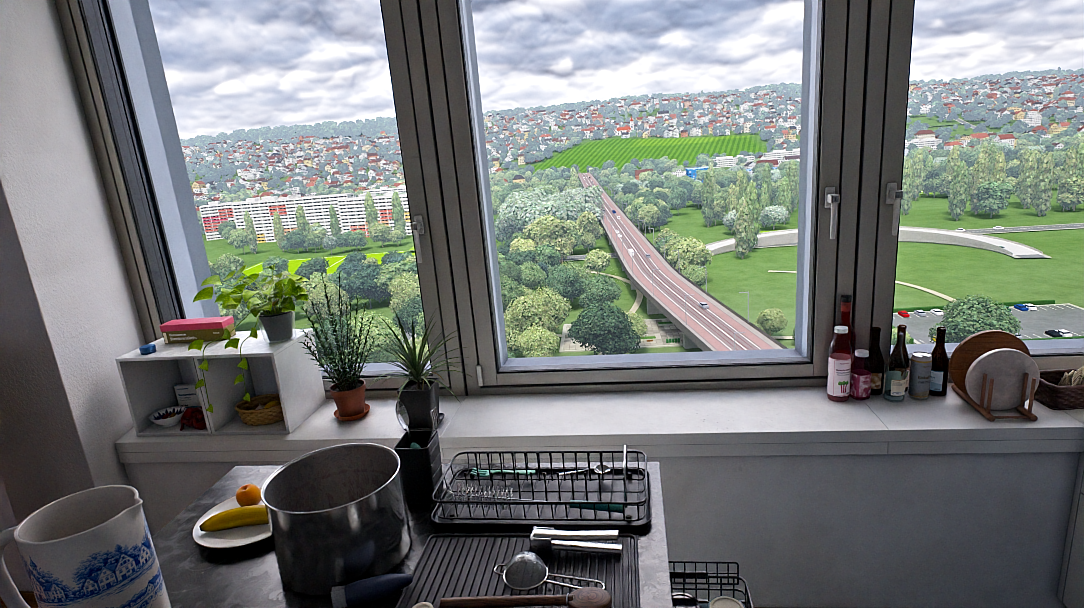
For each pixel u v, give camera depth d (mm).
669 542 2047
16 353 1958
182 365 2427
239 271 2219
